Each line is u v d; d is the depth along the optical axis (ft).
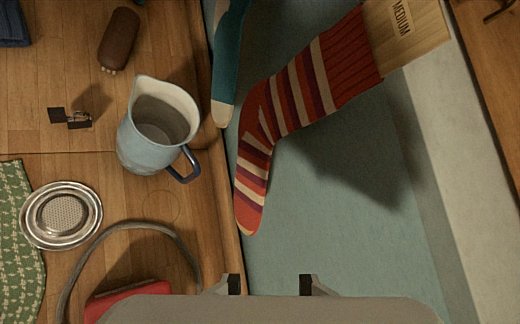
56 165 1.568
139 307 0.565
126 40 1.813
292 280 1.427
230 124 1.910
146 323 0.517
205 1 2.147
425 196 0.851
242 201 1.350
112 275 1.574
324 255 1.226
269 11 1.465
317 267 1.267
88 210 1.593
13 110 1.530
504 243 0.697
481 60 0.666
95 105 1.754
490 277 0.725
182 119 1.622
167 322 0.519
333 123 1.141
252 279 1.773
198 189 1.965
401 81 0.894
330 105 0.861
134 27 1.870
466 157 0.755
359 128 1.037
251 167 1.264
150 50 2.044
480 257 0.741
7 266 1.358
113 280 1.571
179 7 2.274
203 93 2.081
